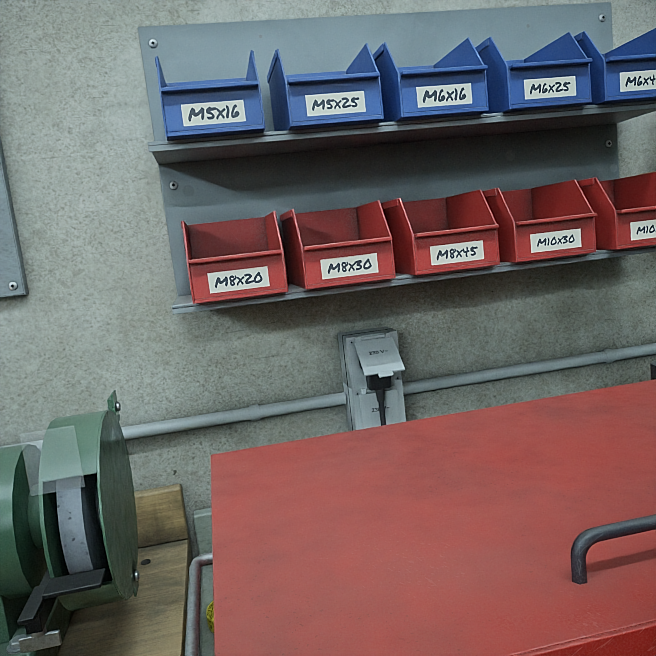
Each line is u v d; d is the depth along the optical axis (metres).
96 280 0.767
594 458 0.461
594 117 0.788
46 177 0.743
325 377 0.836
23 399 0.767
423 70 0.645
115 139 0.752
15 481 0.544
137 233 0.770
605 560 0.326
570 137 0.859
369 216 0.738
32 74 0.727
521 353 0.886
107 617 0.652
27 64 0.725
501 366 0.882
